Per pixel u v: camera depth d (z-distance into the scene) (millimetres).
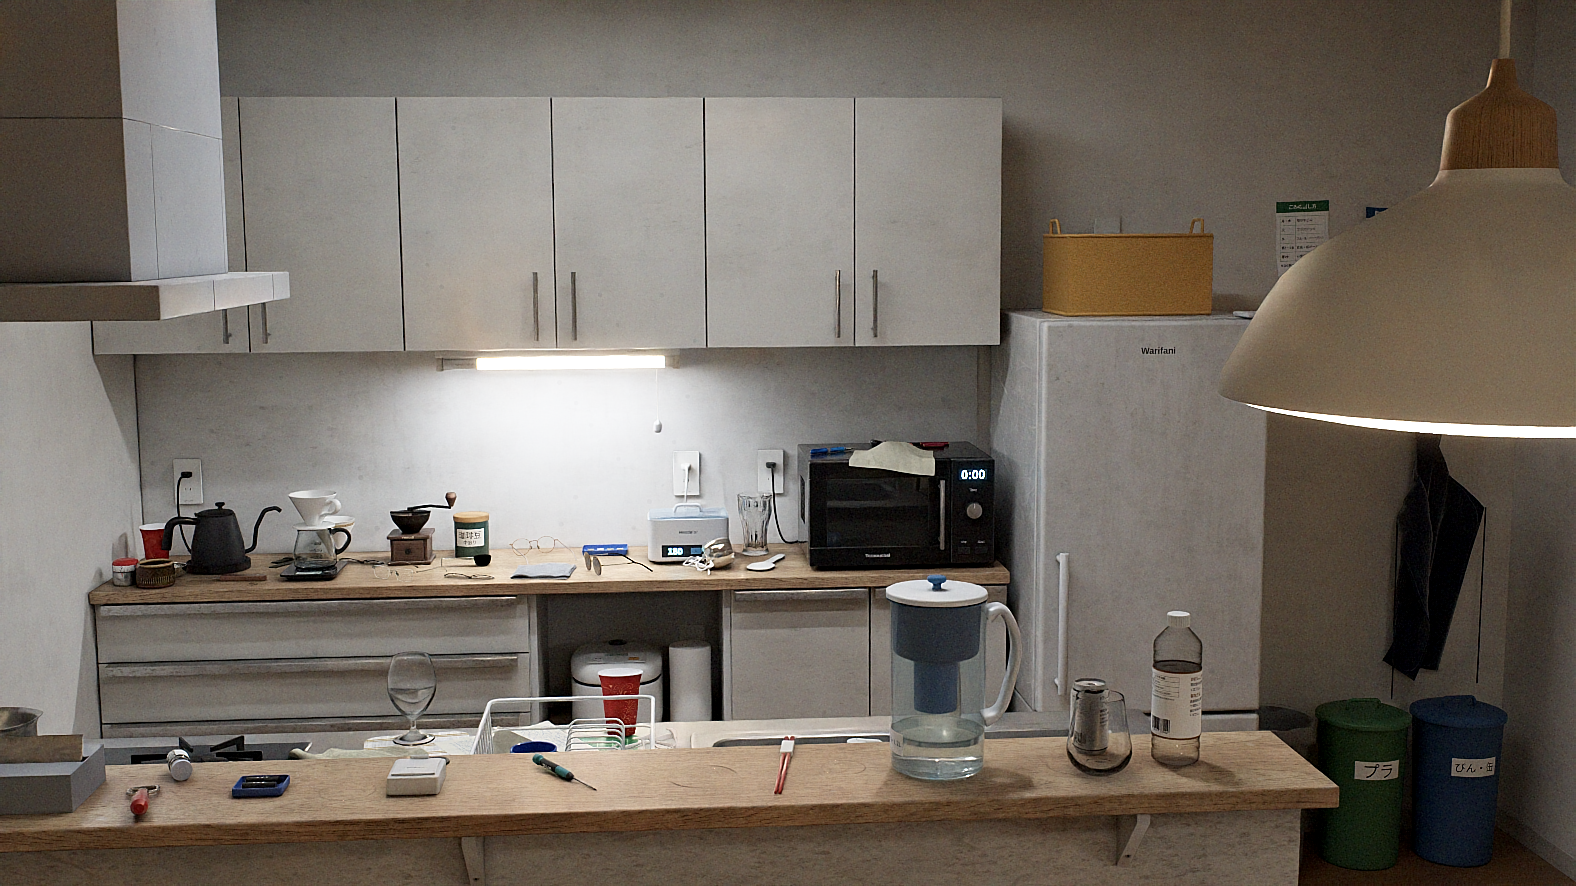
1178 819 2256
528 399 4414
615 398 4432
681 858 2207
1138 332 3867
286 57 4261
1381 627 4695
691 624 4519
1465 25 4498
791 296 4121
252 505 4390
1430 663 4702
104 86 2156
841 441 4496
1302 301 960
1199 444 3912
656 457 4461
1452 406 866
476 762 2278
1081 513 3910
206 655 4016
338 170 3995
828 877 2226
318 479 4396
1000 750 2318
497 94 4315
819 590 4084
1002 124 4431
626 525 4477
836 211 4103
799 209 4095
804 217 4099
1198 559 3947
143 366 4323
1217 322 3881
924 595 2174
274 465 4382
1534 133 954
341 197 4003
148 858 2149
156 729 3994
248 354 4340
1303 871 4461
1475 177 962
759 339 4128
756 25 4346
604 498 4463
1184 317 3940
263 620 4016
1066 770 2230
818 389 4473
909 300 4146
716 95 4361
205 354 4331
